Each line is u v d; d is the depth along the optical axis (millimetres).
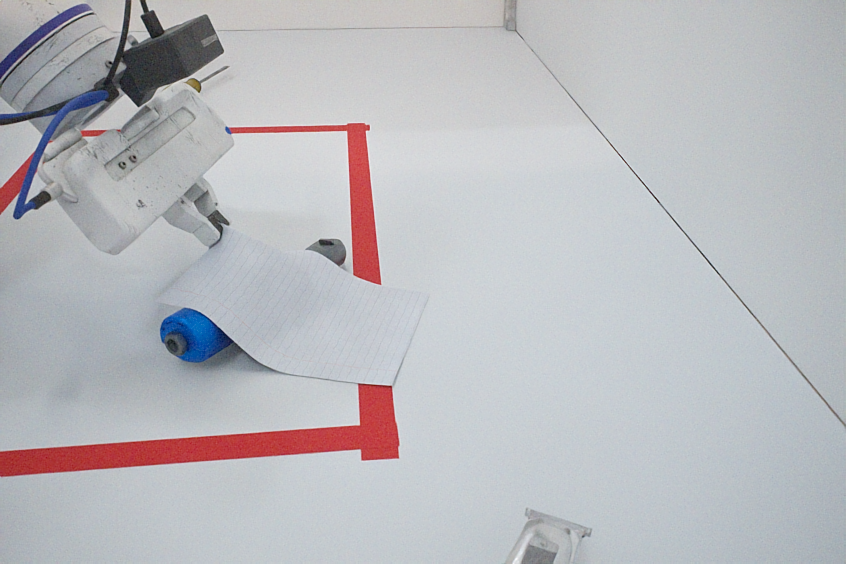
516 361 656
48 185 569
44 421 588
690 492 530
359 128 1143
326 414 596
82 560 478
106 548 486
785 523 507
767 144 684
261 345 648
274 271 687
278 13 1652
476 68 1421
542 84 1338
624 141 1040
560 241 842
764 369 648
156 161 649
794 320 652
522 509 516
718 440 574
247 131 1129
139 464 549
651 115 943
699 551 487
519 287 759
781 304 671
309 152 1061
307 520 506
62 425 584
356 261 801
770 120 677
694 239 838
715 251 790
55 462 550
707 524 506
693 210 837
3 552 483
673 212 890
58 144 594
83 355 660
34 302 731
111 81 609
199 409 601
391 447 565
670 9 876
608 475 543
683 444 570
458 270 787
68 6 608
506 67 1427
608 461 555
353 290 743
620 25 1037
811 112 617
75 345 672
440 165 1024
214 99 1256
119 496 523
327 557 481
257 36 1617
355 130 1135
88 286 756
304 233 855
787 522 507
